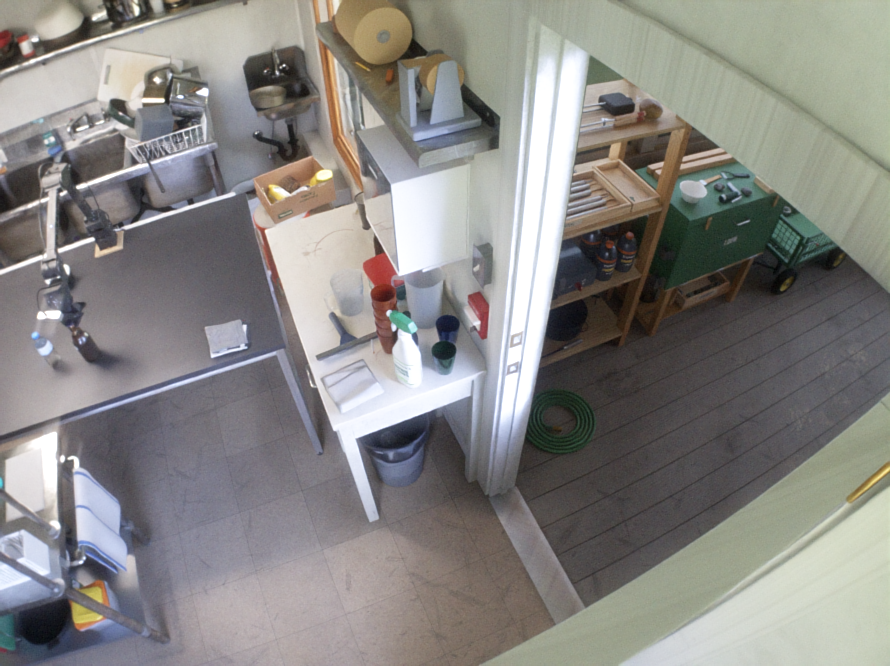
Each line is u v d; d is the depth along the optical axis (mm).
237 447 2642
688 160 2639
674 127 1964
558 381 2872
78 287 2190
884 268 484
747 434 2627
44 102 2727
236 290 2150
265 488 2504
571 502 2445
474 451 2302
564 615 2114
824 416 2669
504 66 1092
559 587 2192
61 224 2725
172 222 2447
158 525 2366
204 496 2470
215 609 2129
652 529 2341
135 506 2422
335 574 2247
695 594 333
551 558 2276
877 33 416
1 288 2206
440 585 2217
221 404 2803
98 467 2549
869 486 571
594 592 2174
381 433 2488
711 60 609
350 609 2150
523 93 1063
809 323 3092
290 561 2280
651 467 2540
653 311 2938
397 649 2044
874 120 456
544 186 1246
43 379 1874
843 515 637
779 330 3061
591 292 2515
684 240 2472
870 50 430
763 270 3389
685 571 344
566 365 2936
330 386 1821
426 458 2605
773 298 3228
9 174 2773
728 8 570
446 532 2370
